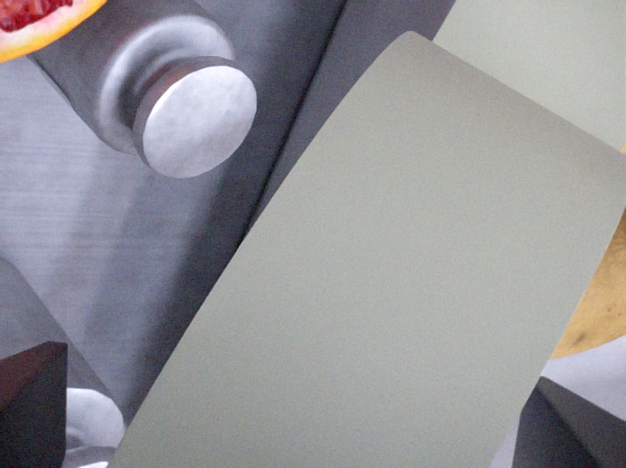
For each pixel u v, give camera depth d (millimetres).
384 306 85
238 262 85
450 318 85
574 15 125
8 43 225
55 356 109
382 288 85
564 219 91
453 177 90
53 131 297
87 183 311
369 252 86
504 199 90
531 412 111
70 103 265
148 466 85
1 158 293
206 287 355
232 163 334
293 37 321
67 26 231
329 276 85
